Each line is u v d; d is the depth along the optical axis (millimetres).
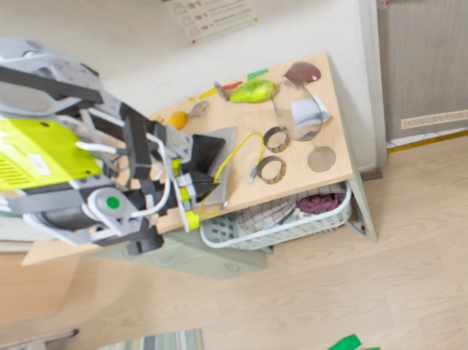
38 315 1140
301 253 1389
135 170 276
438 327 1255
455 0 852
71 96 266
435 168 1590
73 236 283
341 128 641
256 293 1297
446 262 1382
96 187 277
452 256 1394
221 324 1217
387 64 1095
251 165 602
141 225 331
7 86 227
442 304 1299
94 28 460
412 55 1075
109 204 282
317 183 593
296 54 748
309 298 1299
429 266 1373
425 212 1486
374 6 676
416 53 1069
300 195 960
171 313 1213
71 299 1218
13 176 242
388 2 812
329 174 594
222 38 597
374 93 1006
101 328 1159
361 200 822
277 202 983
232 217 1036
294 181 587
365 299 1305
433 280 1346
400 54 1058
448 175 1574
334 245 1409
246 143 626
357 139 1272
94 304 1207
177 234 700
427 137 1674
